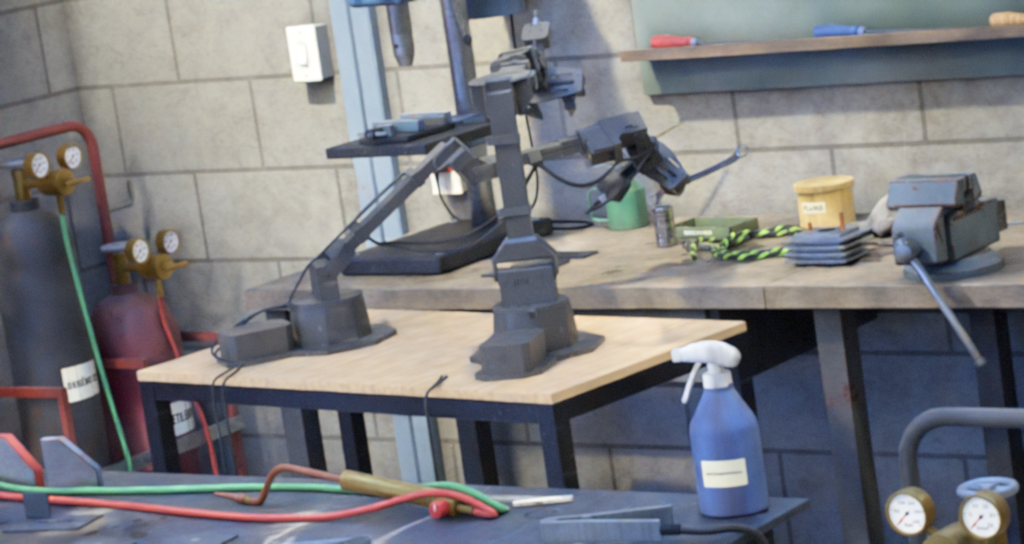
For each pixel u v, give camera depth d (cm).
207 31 655.6
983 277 490.5
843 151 570.8
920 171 562.3
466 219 602.4
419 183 518.4
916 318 569.9
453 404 470.8
